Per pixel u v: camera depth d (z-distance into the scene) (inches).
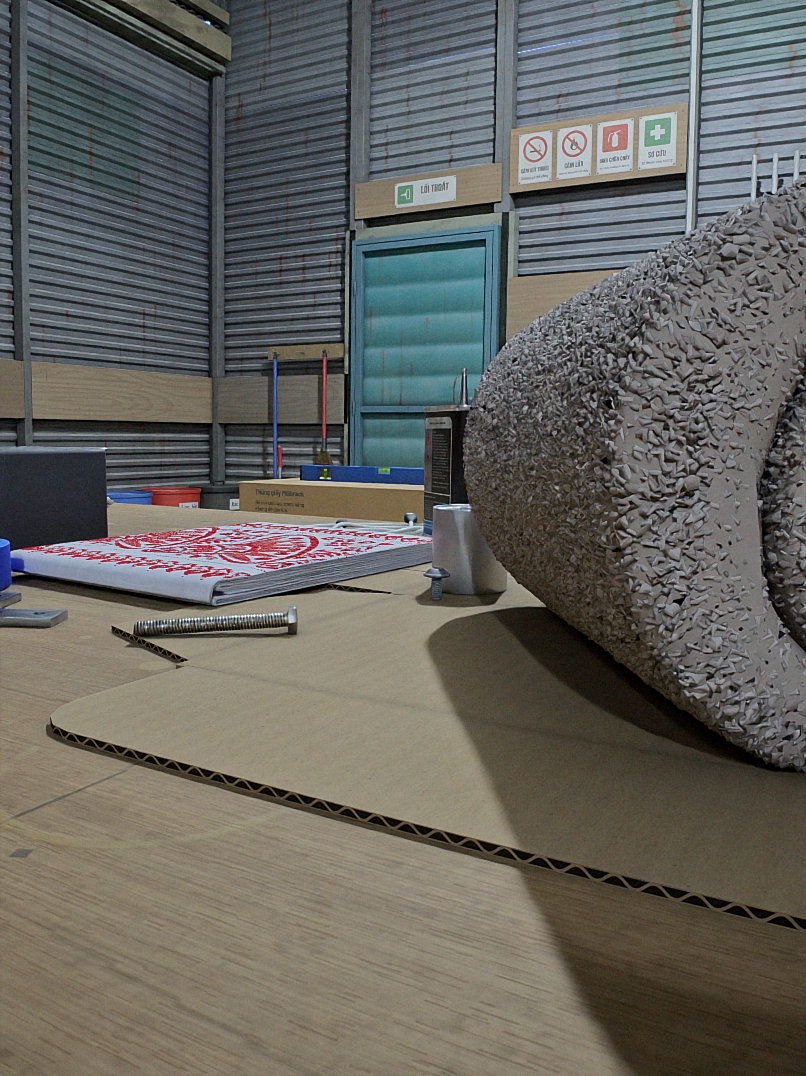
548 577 11.53
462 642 13.93
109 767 8.74
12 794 8.01
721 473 7.74
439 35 202.56
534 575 12.83
